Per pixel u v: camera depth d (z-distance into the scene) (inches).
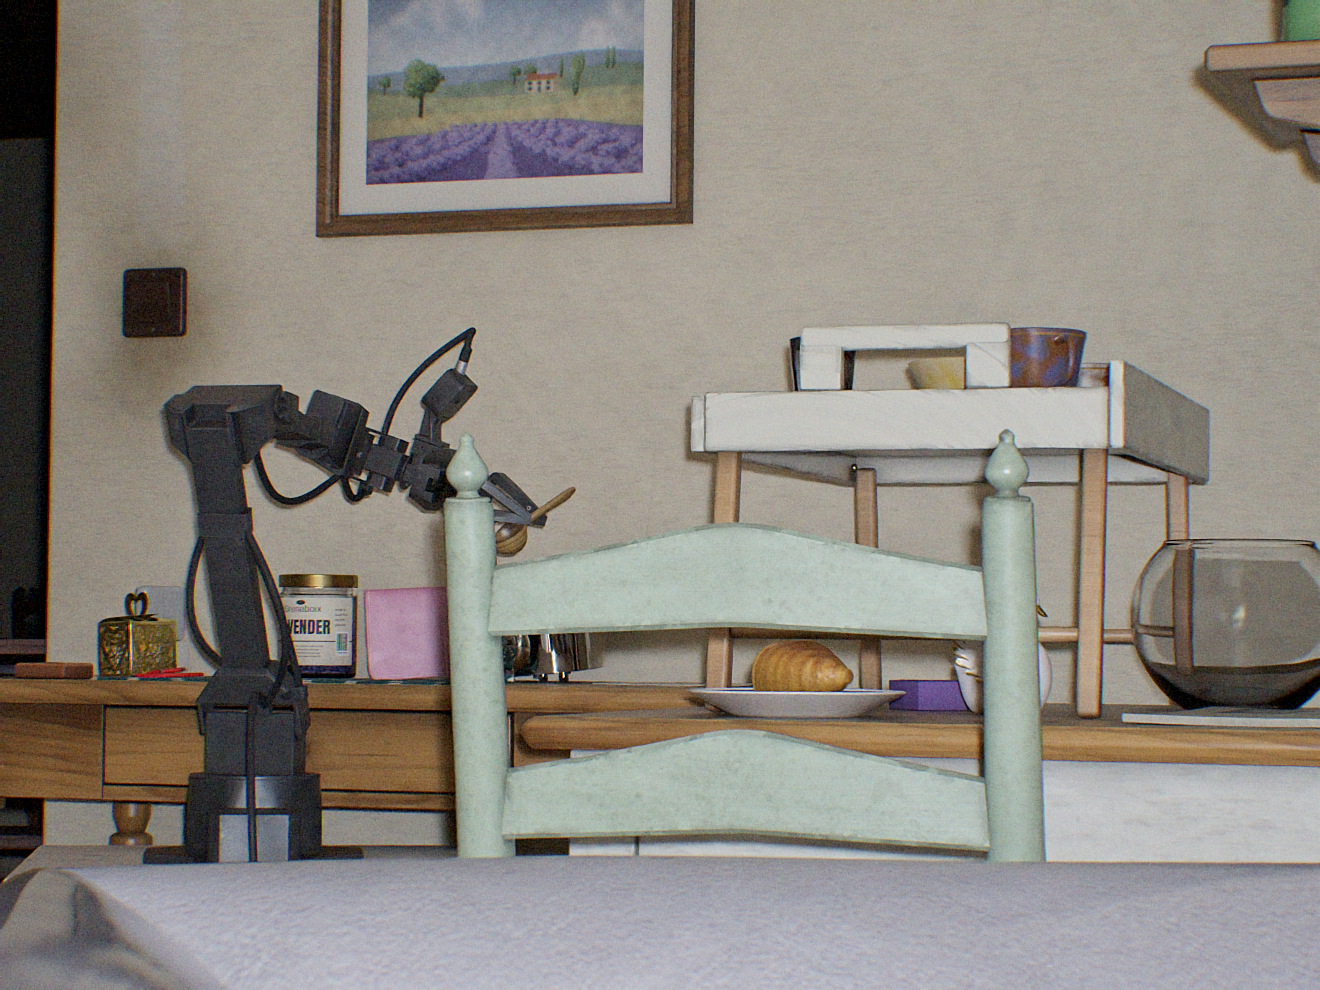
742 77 136.70
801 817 72.58
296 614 137.28
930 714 99.41
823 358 98.07
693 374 136.87
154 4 146.78
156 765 126.76
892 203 134.13
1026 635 70.44
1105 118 131.14
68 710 128.29
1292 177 128.39
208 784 114.65
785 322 135.54
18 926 36.89
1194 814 87.15
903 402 97.27
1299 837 86.15
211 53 145.64
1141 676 129.61
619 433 137.93
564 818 73.94
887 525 133.59
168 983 36.30
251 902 45.47
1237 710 97.92
